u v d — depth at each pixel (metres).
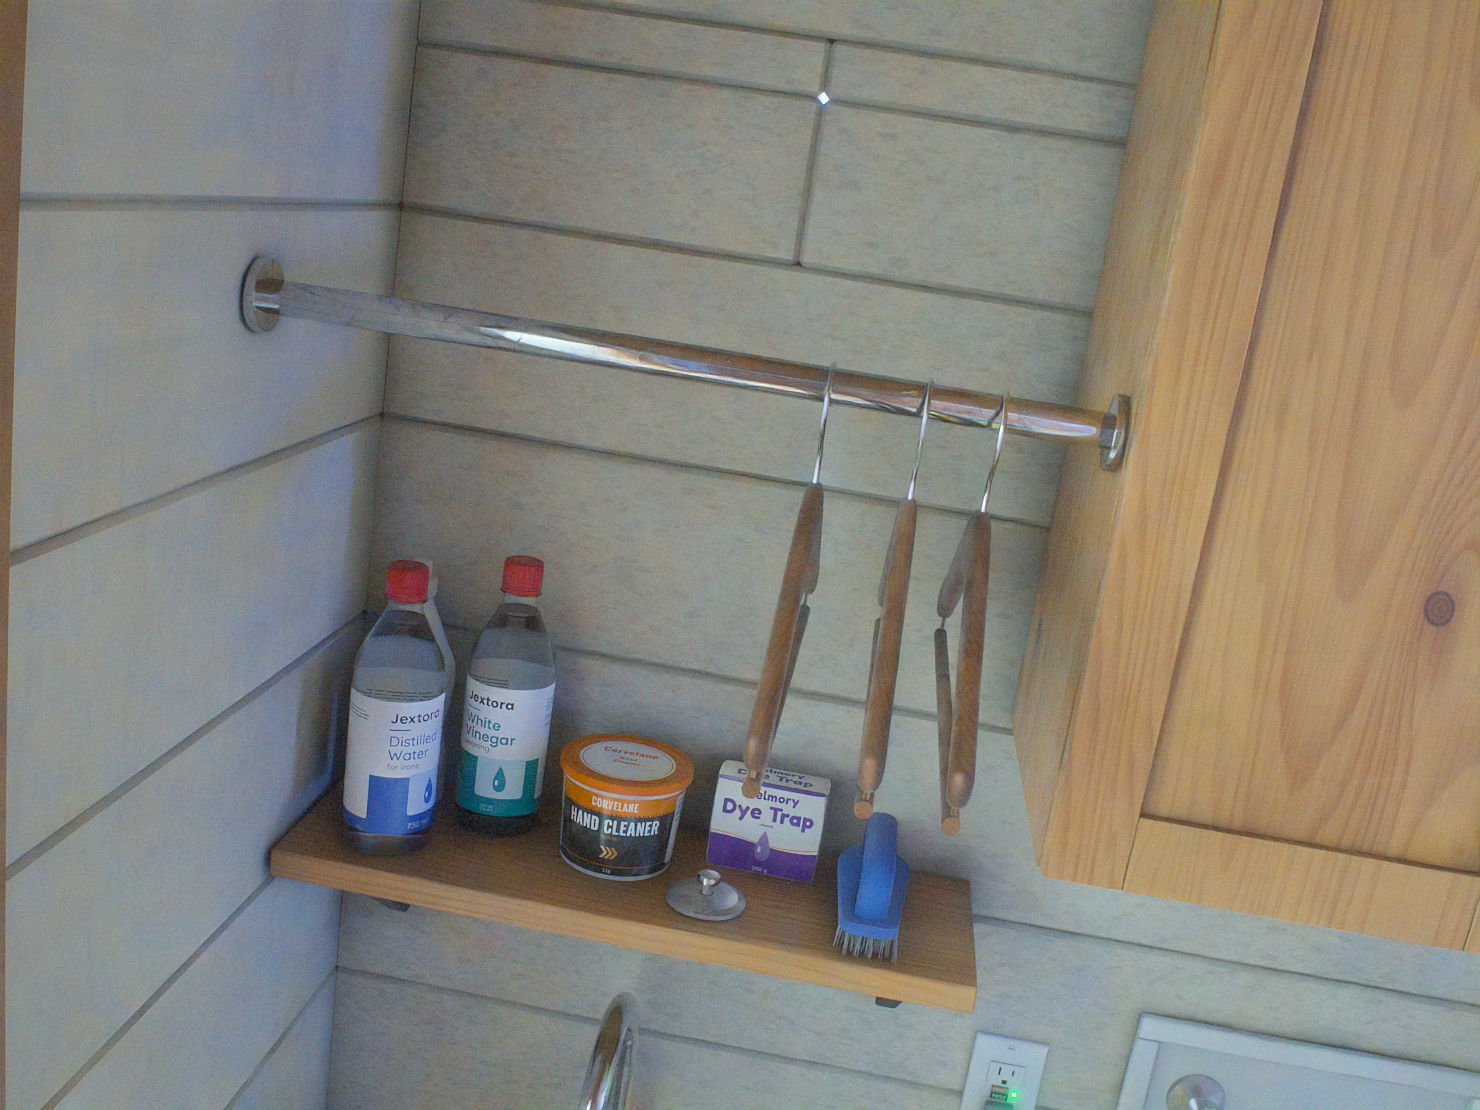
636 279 1.256
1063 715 1.003
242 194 0.964
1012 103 1.183
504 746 1.257
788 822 1.275
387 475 1.323
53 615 0.819
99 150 0.785
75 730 0.865
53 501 0.801
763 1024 1.406
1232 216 0.872
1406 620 0.923
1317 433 0.903
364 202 1.190
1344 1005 1.329
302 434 1.138
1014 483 1.256
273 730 1.181
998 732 1.310
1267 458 0.910
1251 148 0.862
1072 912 1.341
